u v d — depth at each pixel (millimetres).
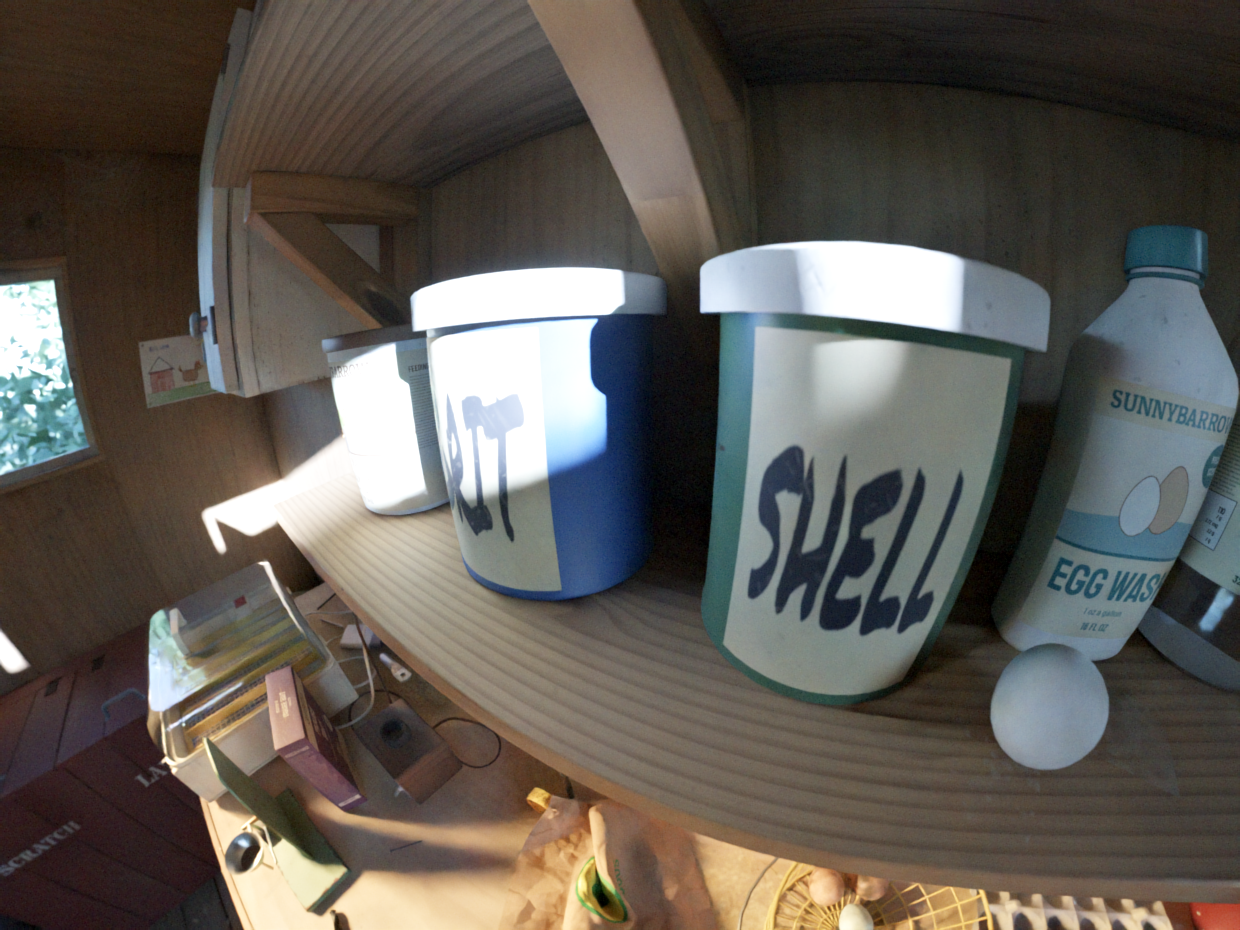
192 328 309
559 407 157
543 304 136
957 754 78
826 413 94
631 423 181
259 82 87
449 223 328
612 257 263
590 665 145
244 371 278
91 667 339
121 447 532
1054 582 96
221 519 877
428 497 271
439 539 236
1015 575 120
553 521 172
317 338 353
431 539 235
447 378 158
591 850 328
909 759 84
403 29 96
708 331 206
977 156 127
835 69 137
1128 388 65
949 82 112
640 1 64
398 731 401
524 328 144
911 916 173
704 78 132
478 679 133
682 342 259
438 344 155
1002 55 75
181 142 439
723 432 138
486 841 326
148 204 452
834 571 102
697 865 306
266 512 1049
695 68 124
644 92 93
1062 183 103
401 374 233
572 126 240
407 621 160
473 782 415
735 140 181
